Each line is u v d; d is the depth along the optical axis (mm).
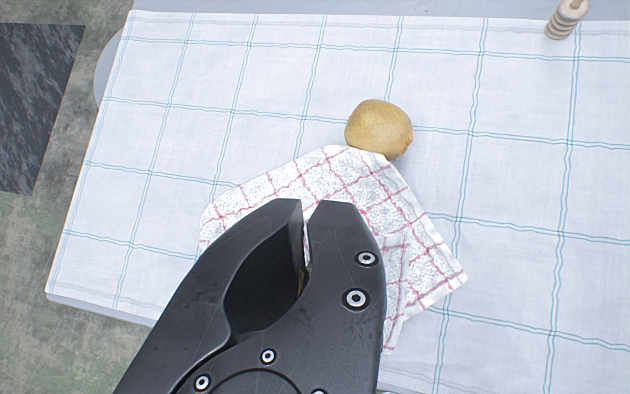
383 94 301
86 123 1310
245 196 283
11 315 1216
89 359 1124
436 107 290
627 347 232
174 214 321
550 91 273
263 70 330
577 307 242
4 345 1199
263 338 90
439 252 263
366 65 310
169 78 351
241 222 136
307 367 83
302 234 166
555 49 279
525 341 245
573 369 236
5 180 1329
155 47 362
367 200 269
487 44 291
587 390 232
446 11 305
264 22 341
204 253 118
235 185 314
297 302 98
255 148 317
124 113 354
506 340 247
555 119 269
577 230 251
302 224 164
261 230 130
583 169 258
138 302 311
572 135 264
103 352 1118
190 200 320
